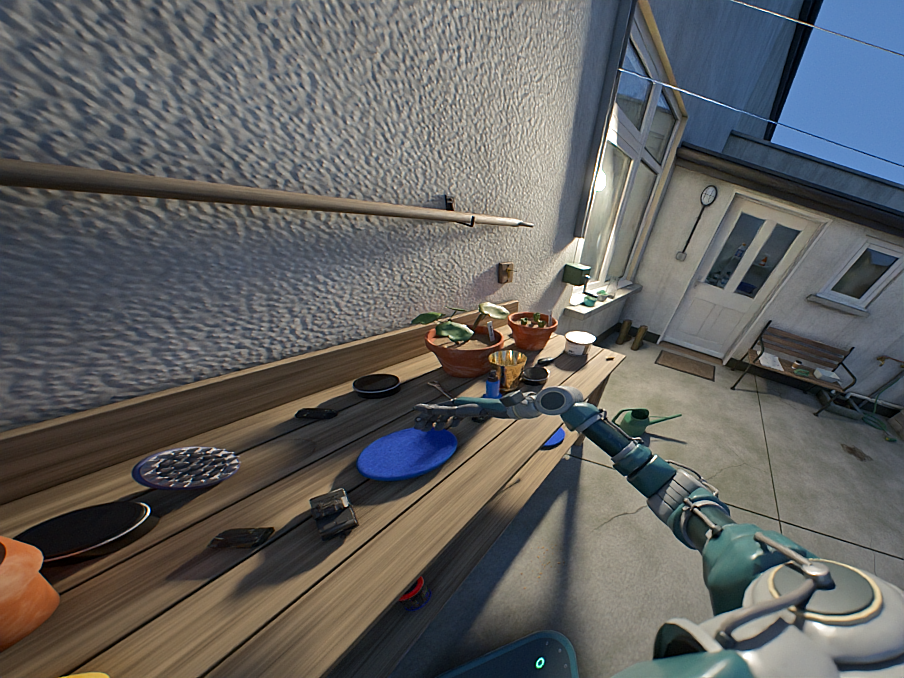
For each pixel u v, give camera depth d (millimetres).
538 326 1005
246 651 319
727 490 1608
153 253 383
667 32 1196
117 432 415
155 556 361
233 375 501
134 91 322
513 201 905
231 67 366
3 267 307
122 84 314
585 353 1121
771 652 123
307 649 331
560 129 930
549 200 1060
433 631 826
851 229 2227
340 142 490
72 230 329
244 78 379
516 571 1006
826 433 2504
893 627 134
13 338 330
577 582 1028
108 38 297
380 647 642
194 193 360
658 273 2721
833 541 1505
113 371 402
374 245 616
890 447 2610
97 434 401
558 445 1289
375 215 553
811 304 2632
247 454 491
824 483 1900
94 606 317
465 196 749
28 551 276
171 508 405
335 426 580
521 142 820
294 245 503
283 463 495
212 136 379
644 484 454
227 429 517
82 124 307
